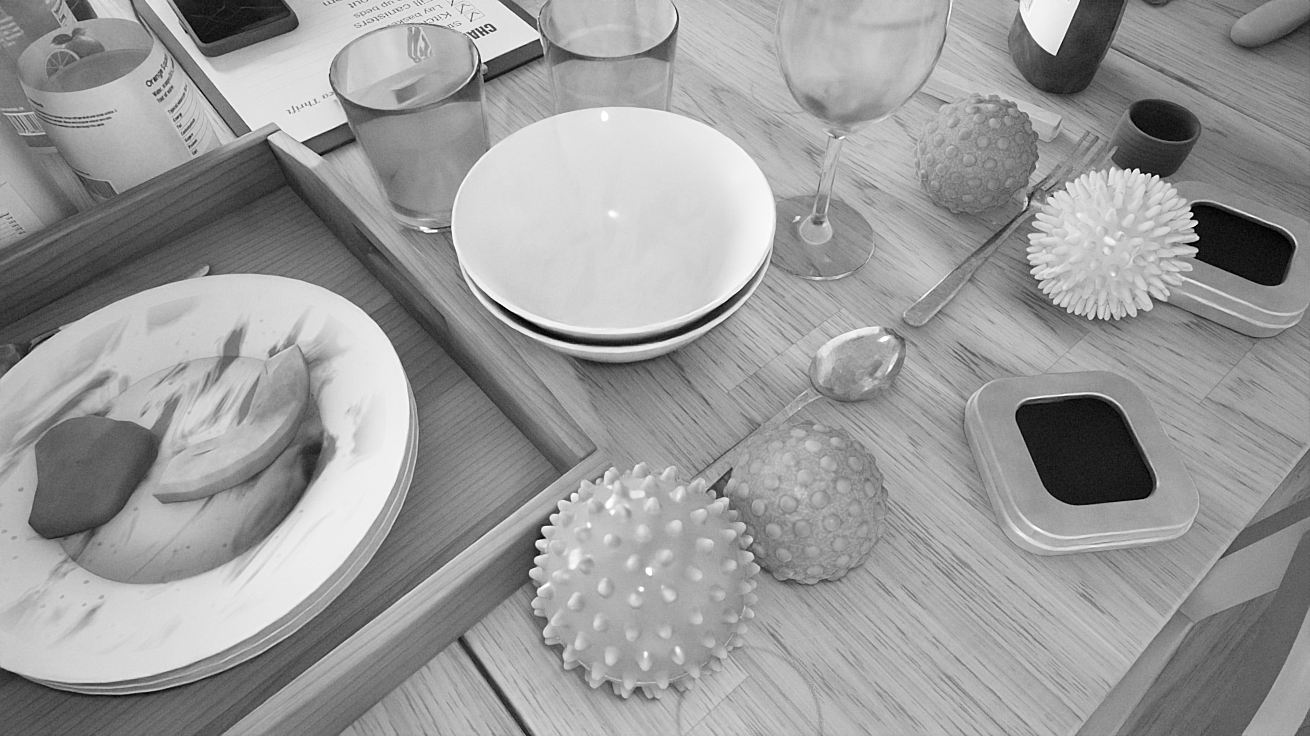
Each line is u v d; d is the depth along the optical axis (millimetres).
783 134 550
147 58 443
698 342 448
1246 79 587
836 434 344
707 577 293
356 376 385
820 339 449
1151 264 406
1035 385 404
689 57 600
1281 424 418
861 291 469
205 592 328
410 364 427
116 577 337
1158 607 363
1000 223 501
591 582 290
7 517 347
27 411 375
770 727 333
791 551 327
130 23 467
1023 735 332
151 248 472
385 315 446
